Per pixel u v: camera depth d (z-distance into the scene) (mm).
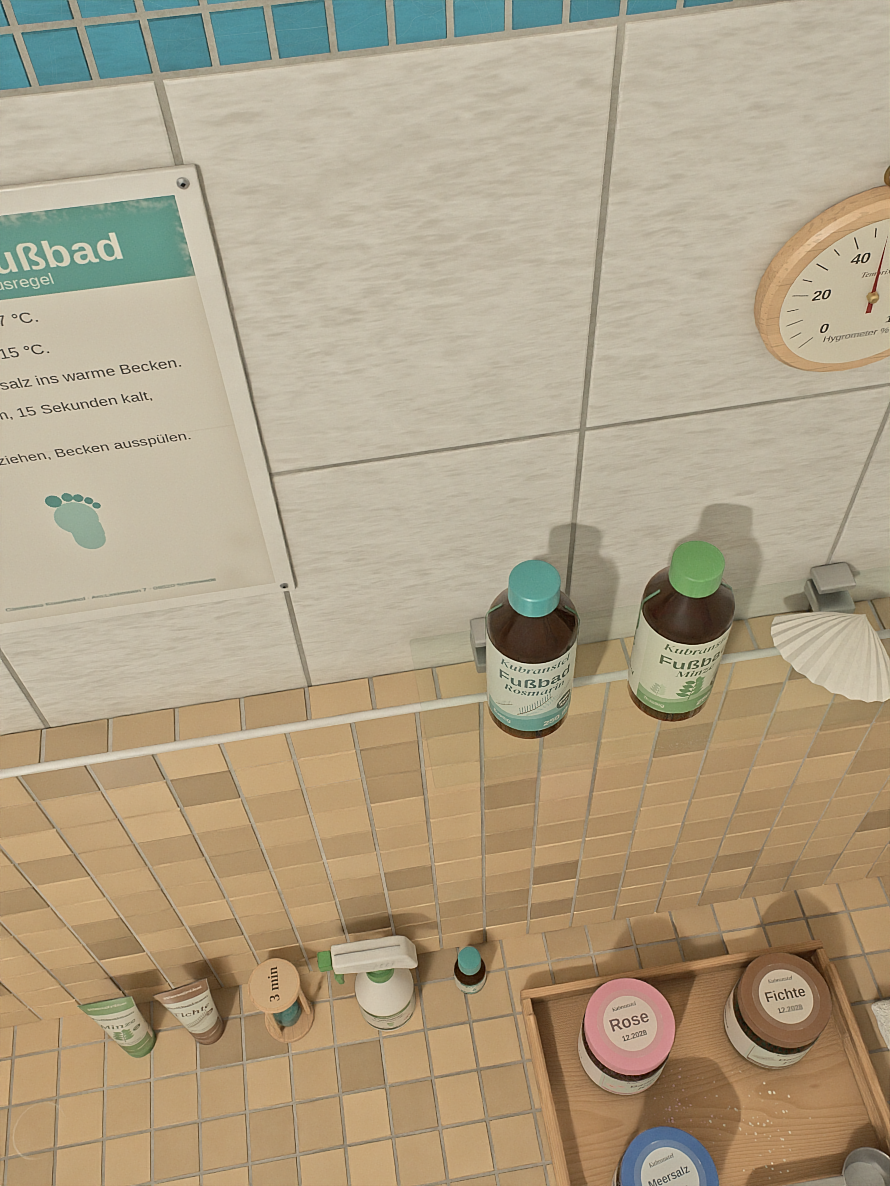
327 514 724
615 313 628
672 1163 1071
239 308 585
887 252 603
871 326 647
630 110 531
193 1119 1219
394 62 494
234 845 1005
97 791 893
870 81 540
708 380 681
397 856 1080
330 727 868
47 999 1231
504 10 485
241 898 1100
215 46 478
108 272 550
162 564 729
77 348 583
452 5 480
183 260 551
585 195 563
